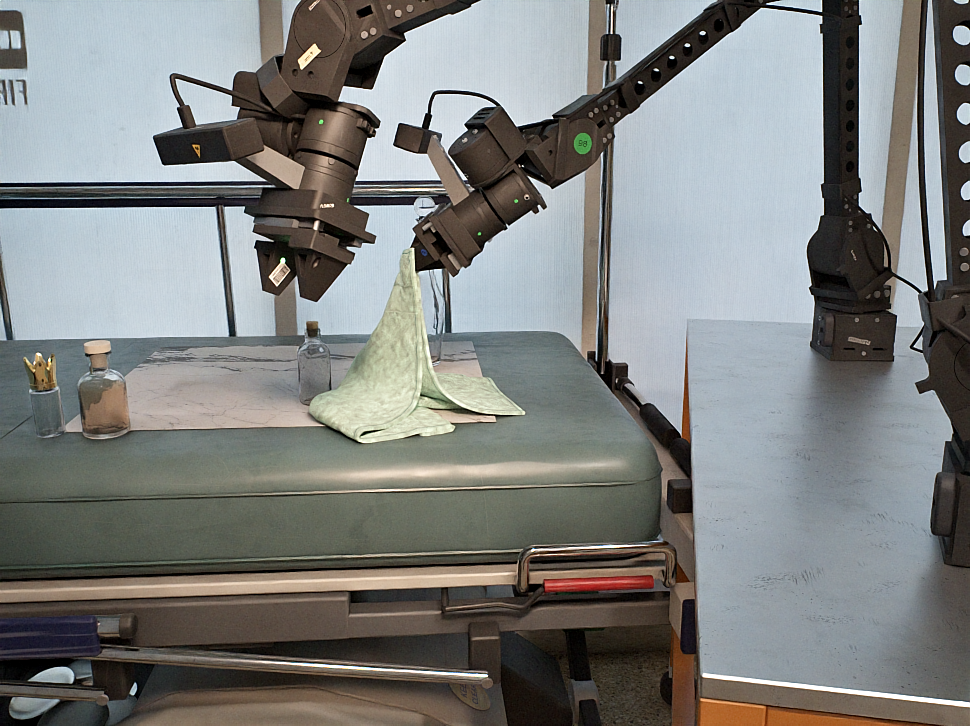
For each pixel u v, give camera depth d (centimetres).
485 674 92.3
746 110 169.3
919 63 61.6
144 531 92.4
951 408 64.9
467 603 96.9
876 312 129.3
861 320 126.6
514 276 173.0
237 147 68.0
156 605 92.7
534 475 94.7
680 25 164.8
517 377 124.6
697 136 169.6
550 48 164.0
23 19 156.3
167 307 169.4
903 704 50.8
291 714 104.6
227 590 94.0
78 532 92.0
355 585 94.9
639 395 150.1
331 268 76.6
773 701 52.4
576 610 96.4
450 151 100.8
